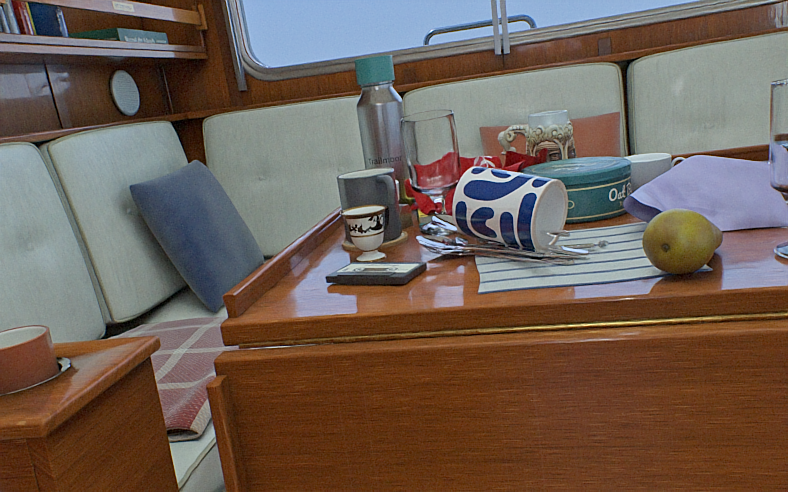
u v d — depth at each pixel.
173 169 1.919
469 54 1.998
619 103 1.861
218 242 1.749
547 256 0.774
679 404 0.612
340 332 0.682
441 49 2.006
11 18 1.394
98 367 0.820
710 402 0.607
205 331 1.475
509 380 0.634
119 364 0.825
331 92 2.094
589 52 1.943
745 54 1.765
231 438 0.678
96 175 1.607
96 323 1.514
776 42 1.751
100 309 1.565
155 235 1.680
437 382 0.647
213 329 1.483
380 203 0.925
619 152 1.772
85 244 1.562
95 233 1.578
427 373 0.647
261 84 2.126
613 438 0.630
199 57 2.056
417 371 0.648
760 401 0.599
